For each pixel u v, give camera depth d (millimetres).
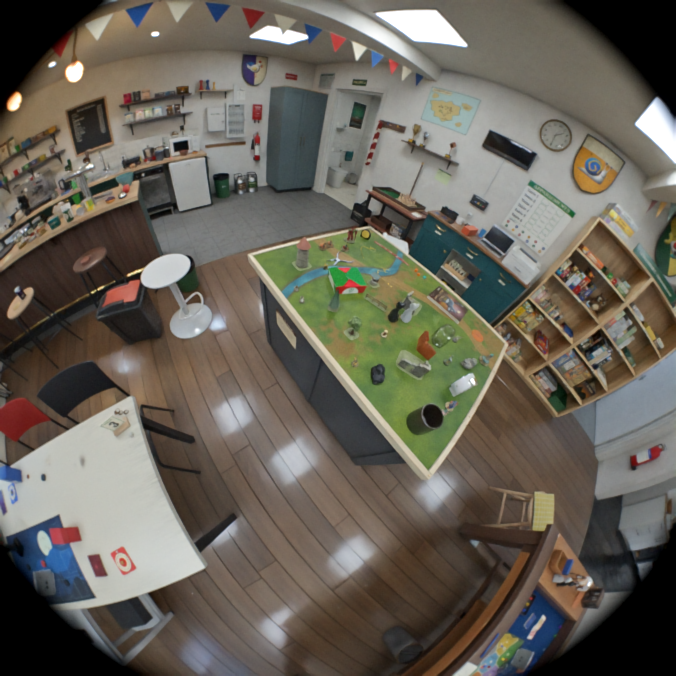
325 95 2596
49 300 1073
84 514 300
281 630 531
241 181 3289
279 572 794
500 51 559
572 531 924
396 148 2410
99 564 210
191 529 827
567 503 1143
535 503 819
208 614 496
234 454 1180
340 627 590
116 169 1827
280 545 903
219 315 1795
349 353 775
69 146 1063
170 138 2057
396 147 2402
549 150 1120
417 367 730
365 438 899
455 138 1788
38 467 283
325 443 1351
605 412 1777
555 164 1148
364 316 903
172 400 1272
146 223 1493
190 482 999
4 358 725
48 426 761
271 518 1000
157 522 408
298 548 911
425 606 693
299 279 964
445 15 434
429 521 1102
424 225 2283
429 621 607
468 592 734
